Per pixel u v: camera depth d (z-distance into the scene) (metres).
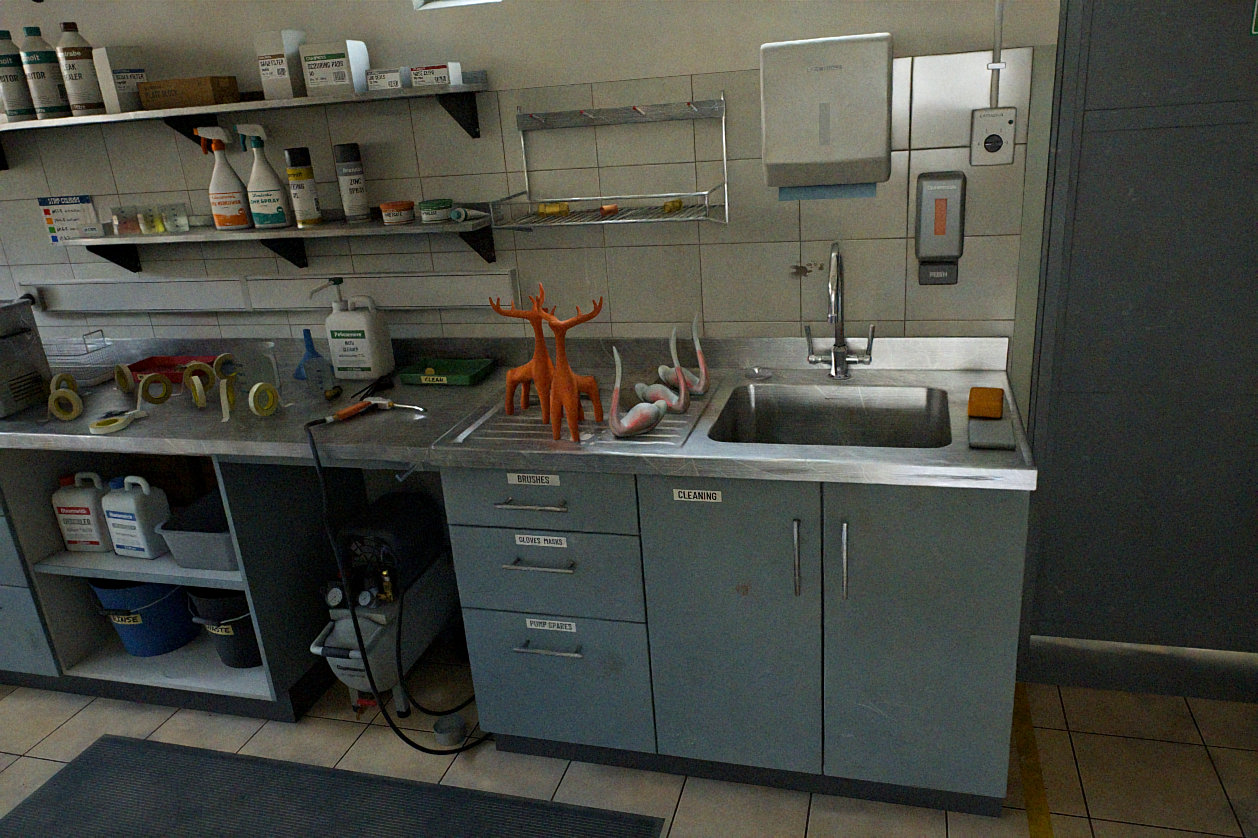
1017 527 1.755
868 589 1.885
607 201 2.366
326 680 2.716
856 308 2.290
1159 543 2.511
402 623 2.512
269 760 2.442
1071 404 2.443
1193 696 2.405
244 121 2.566
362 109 2.459
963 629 1.859
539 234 2.447
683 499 1.927
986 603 1.826
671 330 2.440
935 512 1.789
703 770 2.251
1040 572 2.627
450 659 2.824
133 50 2.423
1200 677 2.468
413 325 2.646
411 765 2.384
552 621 2.130
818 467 1.800
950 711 1.932
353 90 2.274
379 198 2.536
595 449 1.946
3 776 2.466
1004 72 2.024
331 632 2.486
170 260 2.797
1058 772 2.188
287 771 2.395
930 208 2.074
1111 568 2.571
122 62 2.408
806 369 2.359
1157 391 2.378
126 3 2.544
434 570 2.703
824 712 2.018
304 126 2.522
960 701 1.917
